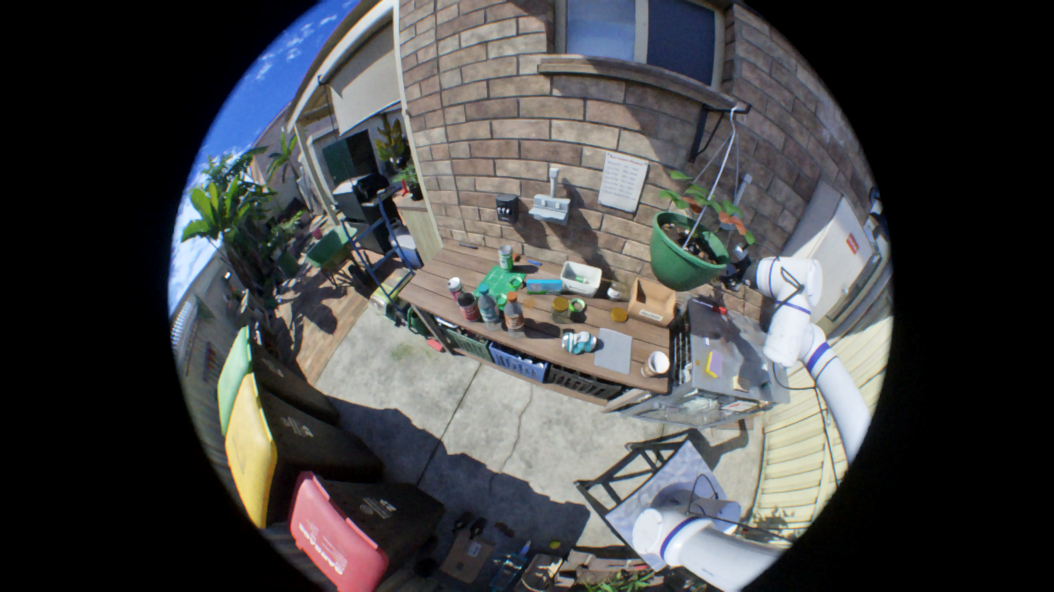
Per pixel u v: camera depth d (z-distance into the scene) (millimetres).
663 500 398
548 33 284
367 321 1700
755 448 725
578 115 497
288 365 1212
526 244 1033
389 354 1494
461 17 225
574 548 576
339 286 2027
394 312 1663
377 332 1626
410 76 451
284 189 3886
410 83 482
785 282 199
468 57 386
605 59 309
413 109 594
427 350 1544
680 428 1076
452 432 1145
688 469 459
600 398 1167
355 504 305
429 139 717
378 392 1265
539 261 1060
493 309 701
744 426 907
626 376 670
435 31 270
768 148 231
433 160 811
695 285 424
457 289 785
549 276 995
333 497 242
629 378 664
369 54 339
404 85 491
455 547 549
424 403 1261
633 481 885
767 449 607
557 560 502
